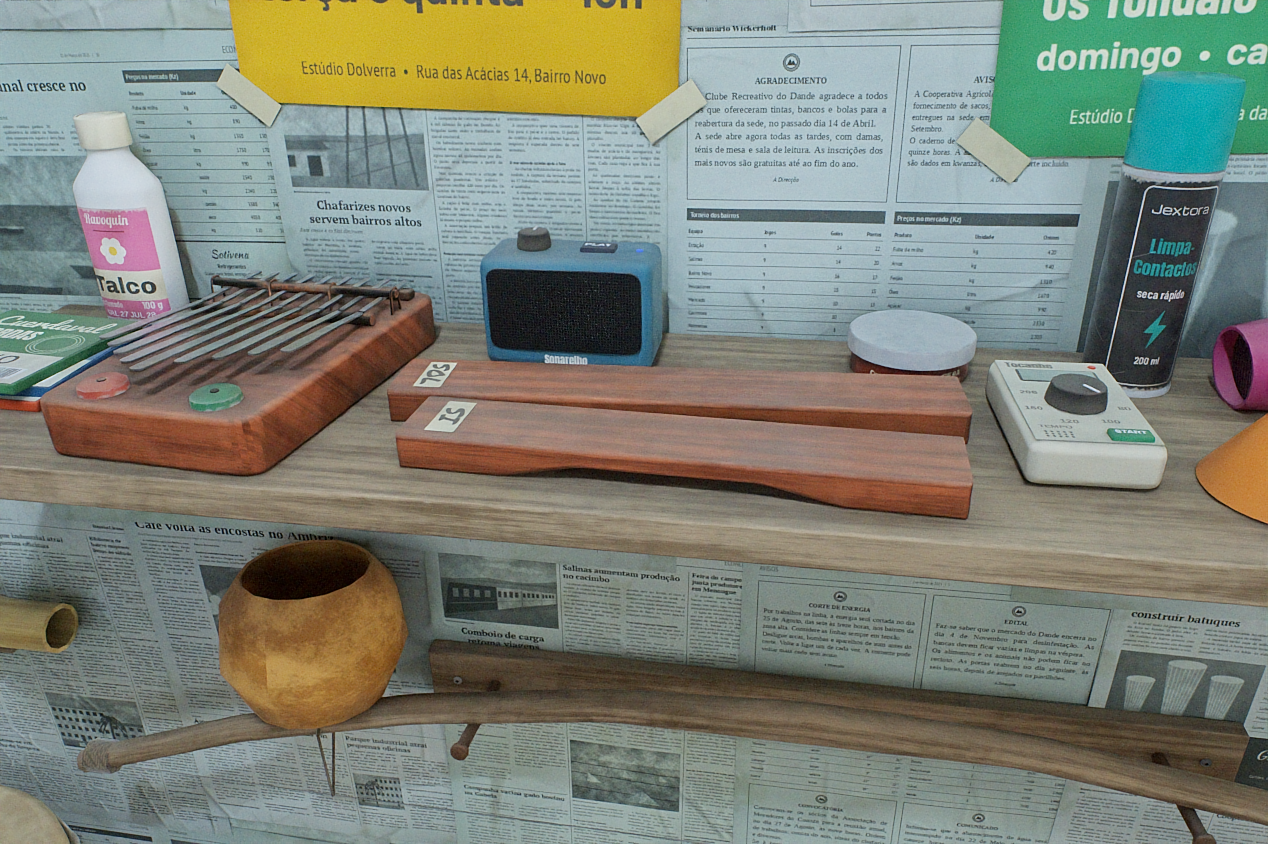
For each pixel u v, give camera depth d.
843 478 0.456
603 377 0.561
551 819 0.930
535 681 0.830
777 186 0.626
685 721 0.728
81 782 1.029
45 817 0.930
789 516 0.459
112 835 1.065
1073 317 0.629
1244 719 0.744
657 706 0.732
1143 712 0.755
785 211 0.632
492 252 0.601
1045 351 0.638
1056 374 0.538
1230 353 0.570
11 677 0.974
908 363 0.571
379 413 0.568
